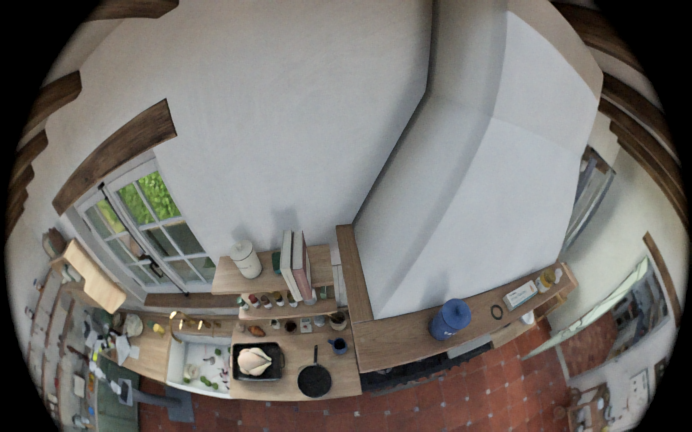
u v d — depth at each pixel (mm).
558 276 569
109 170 371
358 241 763
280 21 277
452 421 1383
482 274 547
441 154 414
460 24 218
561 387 1167
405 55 389
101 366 715
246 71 365
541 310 1953
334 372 1150
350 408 1606
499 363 1742
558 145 310
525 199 403
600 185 878
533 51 142
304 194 711
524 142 307
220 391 1149
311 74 414
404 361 482
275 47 334
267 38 308
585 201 1094
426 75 436
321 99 474
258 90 417
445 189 396
